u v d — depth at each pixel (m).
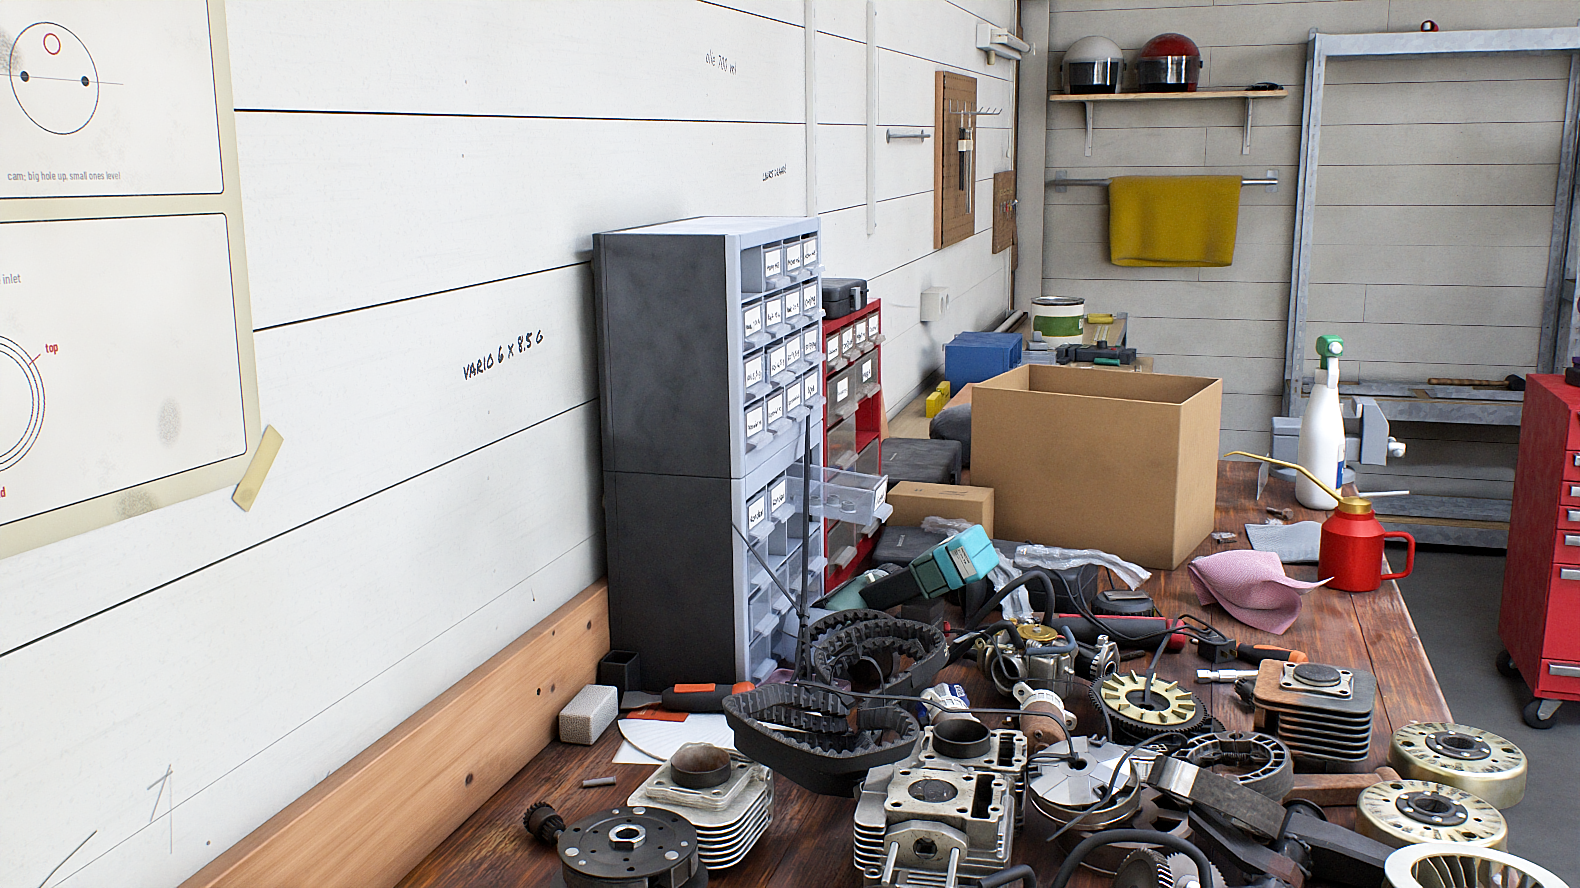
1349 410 4.689
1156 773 1.052
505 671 1.212
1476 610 4.179
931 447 2.206
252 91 0.882
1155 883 0.932
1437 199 4.818
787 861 1.088
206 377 0.853
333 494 0.987
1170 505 1.779
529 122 1.243
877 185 2.572
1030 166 5.150
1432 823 1.066
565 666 1.330
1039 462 1.864
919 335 3.034
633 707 1.364
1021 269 5.245
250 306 0.889
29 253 0.719
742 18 1.788
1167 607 1.659
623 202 1.453
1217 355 5.159
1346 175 4.888
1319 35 4.458
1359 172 4.873
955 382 2.991
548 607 1.332
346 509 1.004
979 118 3.668
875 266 2.589
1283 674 1.246
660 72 1.532
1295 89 4.876
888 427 2.710
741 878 1.063
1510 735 3.314
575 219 1.345
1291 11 4.824
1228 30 4.899
